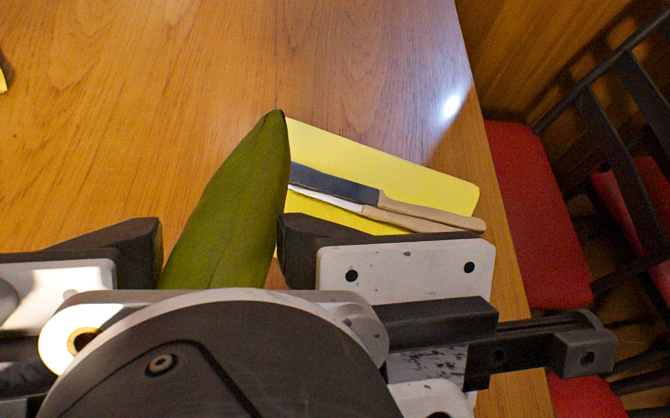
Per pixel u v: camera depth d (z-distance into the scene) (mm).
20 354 78
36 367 78
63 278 83
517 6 979
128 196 413
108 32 521
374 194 441
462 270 106
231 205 162
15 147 415
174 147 454
